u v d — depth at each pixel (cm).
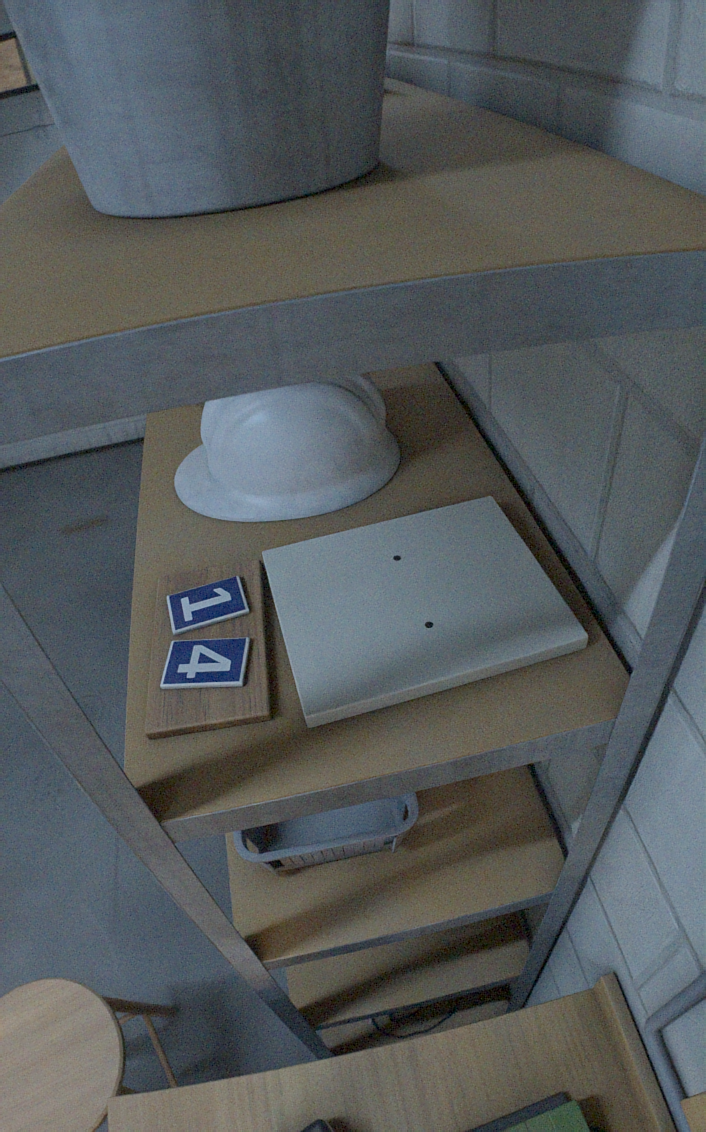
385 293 26.8
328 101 34.2
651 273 28.3
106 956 170.5
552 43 47.1
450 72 69.5
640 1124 68.4
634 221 30.7
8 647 35.2
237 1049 152.5
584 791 78.1
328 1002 112.3
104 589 275.8
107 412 27.7
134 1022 157.9
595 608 65.4
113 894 183.2
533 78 51.8
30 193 49.7
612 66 40.7
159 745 56.4
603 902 77.7
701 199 33.5
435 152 44.9
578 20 42.7
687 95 34.6
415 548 68.9
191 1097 74.6
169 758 55.4
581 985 92.2
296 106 33.4
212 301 26.4
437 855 87.7
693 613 48.0
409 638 60.4
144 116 32.2
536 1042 76.6
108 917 178.4
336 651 60.0
